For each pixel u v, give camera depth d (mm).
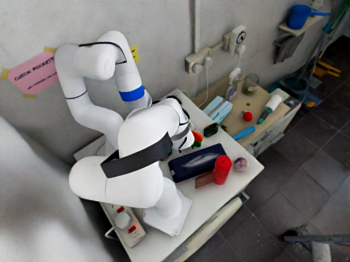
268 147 1945
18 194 464
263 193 1729
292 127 2040
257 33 1303
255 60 1534
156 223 677
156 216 688
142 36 792
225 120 1185
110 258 716
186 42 962
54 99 735
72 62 546
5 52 557
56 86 708
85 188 350
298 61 2187
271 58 1694
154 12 757
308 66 2457
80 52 540
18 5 511
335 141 1929
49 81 681
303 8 1338
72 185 359
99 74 542
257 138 1211
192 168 801
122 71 649
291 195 1705
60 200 648
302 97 1984
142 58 861
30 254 378
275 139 1749
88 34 662
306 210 1637
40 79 659
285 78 2038
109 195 345
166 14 795
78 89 648
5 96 628
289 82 2055
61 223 559
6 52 558
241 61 1410
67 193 741
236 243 1552
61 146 898
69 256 491
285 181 1768
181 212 689
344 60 2467
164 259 761
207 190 796
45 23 571
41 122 762
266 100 1240
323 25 1926
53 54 634
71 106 661
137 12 717
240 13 1069
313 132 1994
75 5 587
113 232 951
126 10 688
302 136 1980
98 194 349
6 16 511
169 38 882
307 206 1652
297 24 1333
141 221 754
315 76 2367
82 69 546
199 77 1218
